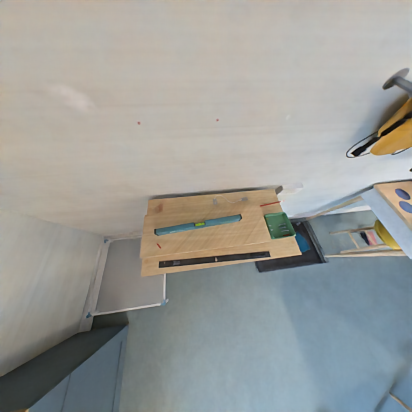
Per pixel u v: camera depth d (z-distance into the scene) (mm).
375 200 950
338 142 516
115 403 780
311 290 1237
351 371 1000
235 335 1070
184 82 286
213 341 1048
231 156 514
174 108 331
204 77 282
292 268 1320
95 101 297
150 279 1229
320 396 936
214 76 283
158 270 528
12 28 200
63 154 413
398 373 1005
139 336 1045
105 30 212
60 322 864
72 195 622
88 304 1066
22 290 699
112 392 775
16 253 690
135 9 199
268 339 1066
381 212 925
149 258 548
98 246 1245
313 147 525
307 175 725
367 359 1034
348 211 1632
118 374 828
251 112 365
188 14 208
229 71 278
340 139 503
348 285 1269
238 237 565
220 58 259
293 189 793
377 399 940
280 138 462
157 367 971
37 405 440
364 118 429
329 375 986
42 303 779
